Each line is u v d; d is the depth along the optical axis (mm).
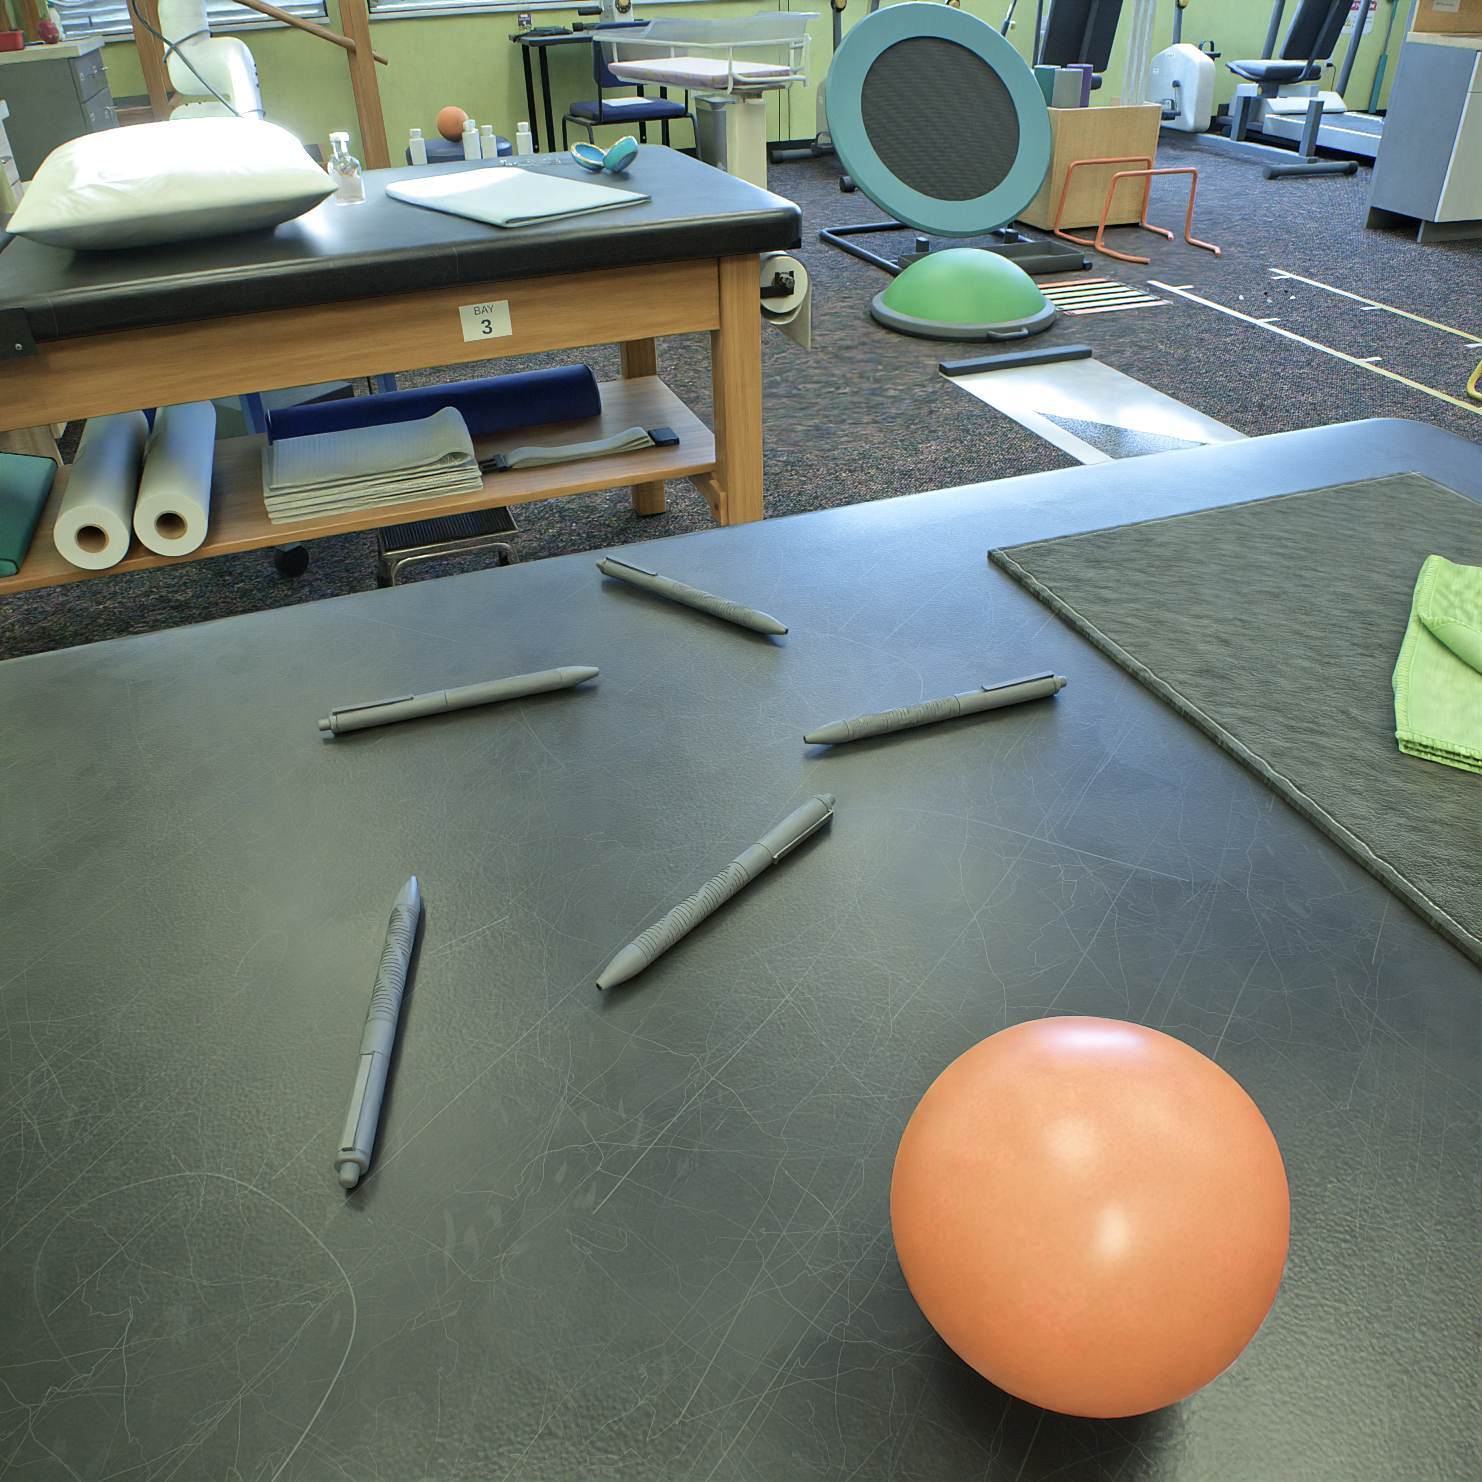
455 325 1620
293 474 1810
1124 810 508
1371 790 508
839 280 4284
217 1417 302
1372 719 553
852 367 3421
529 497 1892
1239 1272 244
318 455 1873
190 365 1526
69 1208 355
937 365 3422
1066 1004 418
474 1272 337
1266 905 456
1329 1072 388
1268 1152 262
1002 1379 258
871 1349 316
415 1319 326
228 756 557
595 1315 326
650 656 624
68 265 1502
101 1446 295
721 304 1732
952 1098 279
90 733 577
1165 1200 244
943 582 686
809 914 459
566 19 5933
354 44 4970
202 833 509
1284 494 774
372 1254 343
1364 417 3023
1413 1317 316
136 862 494
